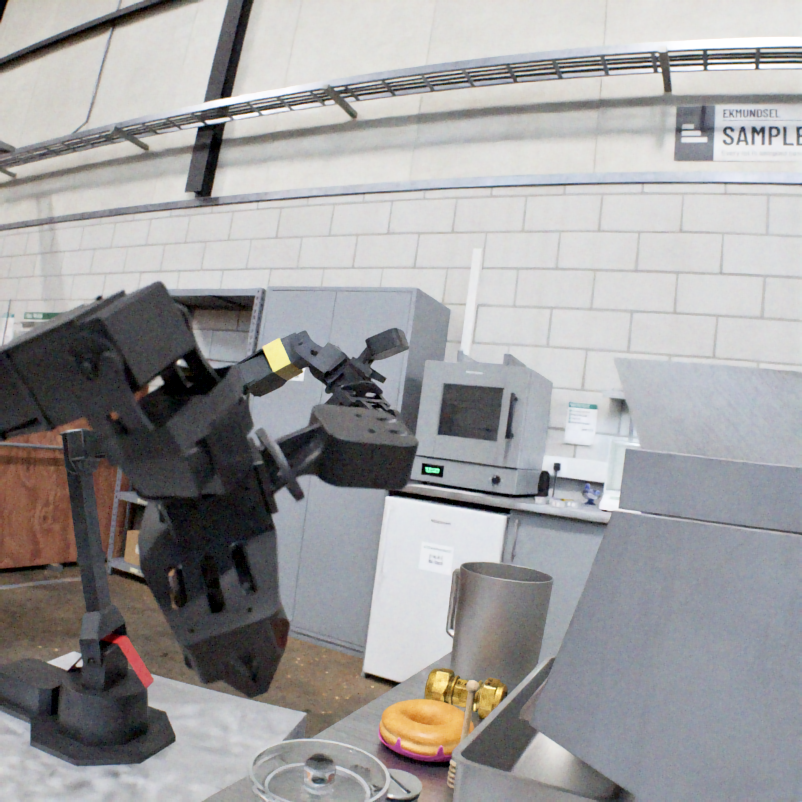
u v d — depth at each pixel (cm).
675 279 308.5
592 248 326.8
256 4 444.4
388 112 385.5
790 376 41.3
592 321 323.7
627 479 44.7
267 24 436.9
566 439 323.0
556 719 44.6
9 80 584.9
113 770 76.3
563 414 325.4
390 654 275.5
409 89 362.4
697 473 42.8
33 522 361.1
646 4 324.7
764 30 297.8
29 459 355.7
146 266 459.7
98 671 82.2
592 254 326.5
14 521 349.1
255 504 29.8
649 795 41.4
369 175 386.4
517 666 84.1
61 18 558.5
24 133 556.2
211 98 435.8
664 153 315.2
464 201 358.9
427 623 269.9
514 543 257.8
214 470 26.6
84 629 82.7
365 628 309.1
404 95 367.8
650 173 316.3
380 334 83.9
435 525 272.6
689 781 40.4
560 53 309.3
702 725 40.6
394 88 365.7
